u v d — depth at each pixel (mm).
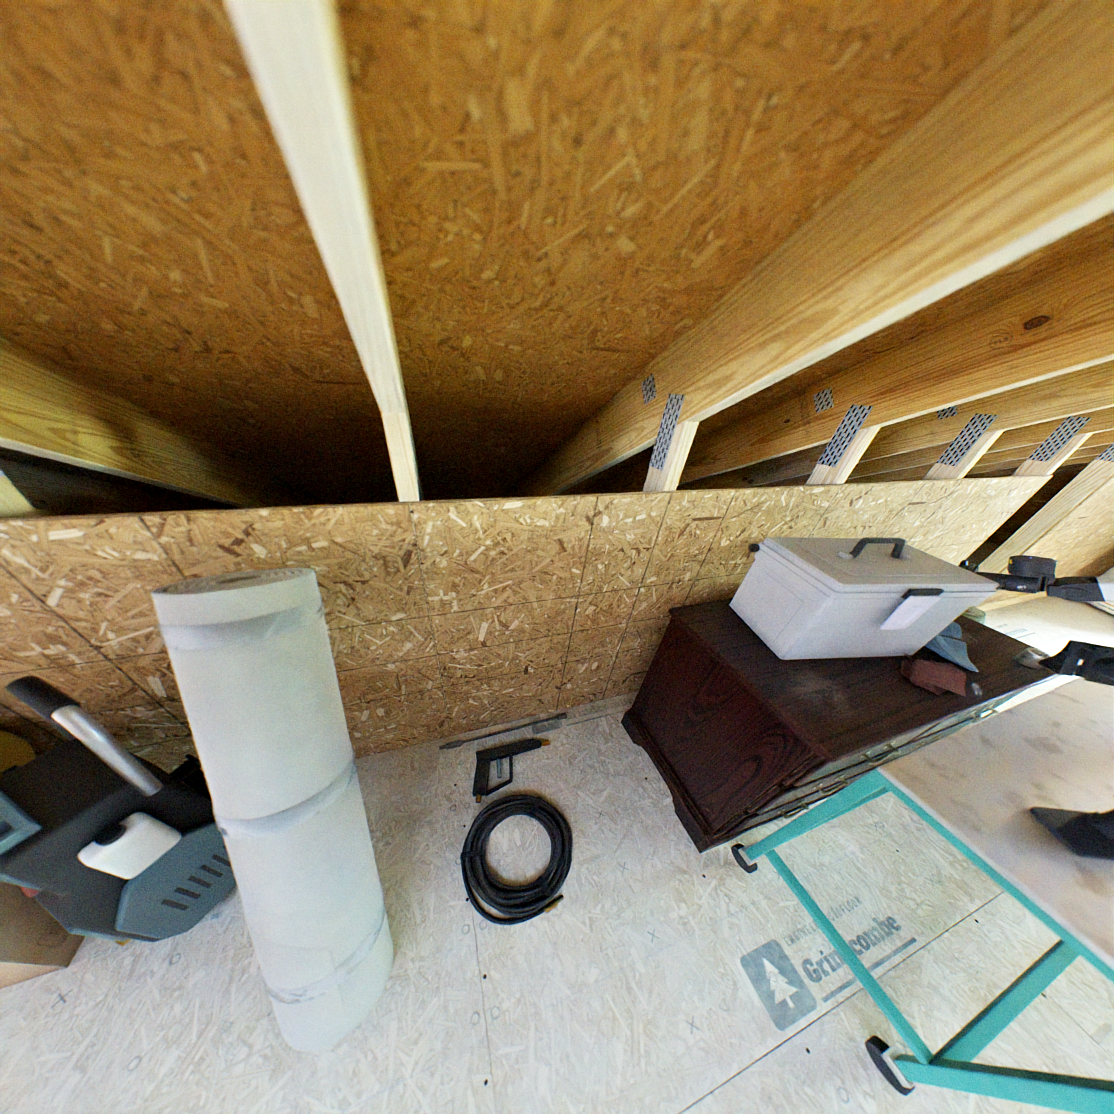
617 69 329
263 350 700
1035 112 323
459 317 654
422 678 1066
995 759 663
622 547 972
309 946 633
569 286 600
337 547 722
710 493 944
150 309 569
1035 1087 509
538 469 1850
